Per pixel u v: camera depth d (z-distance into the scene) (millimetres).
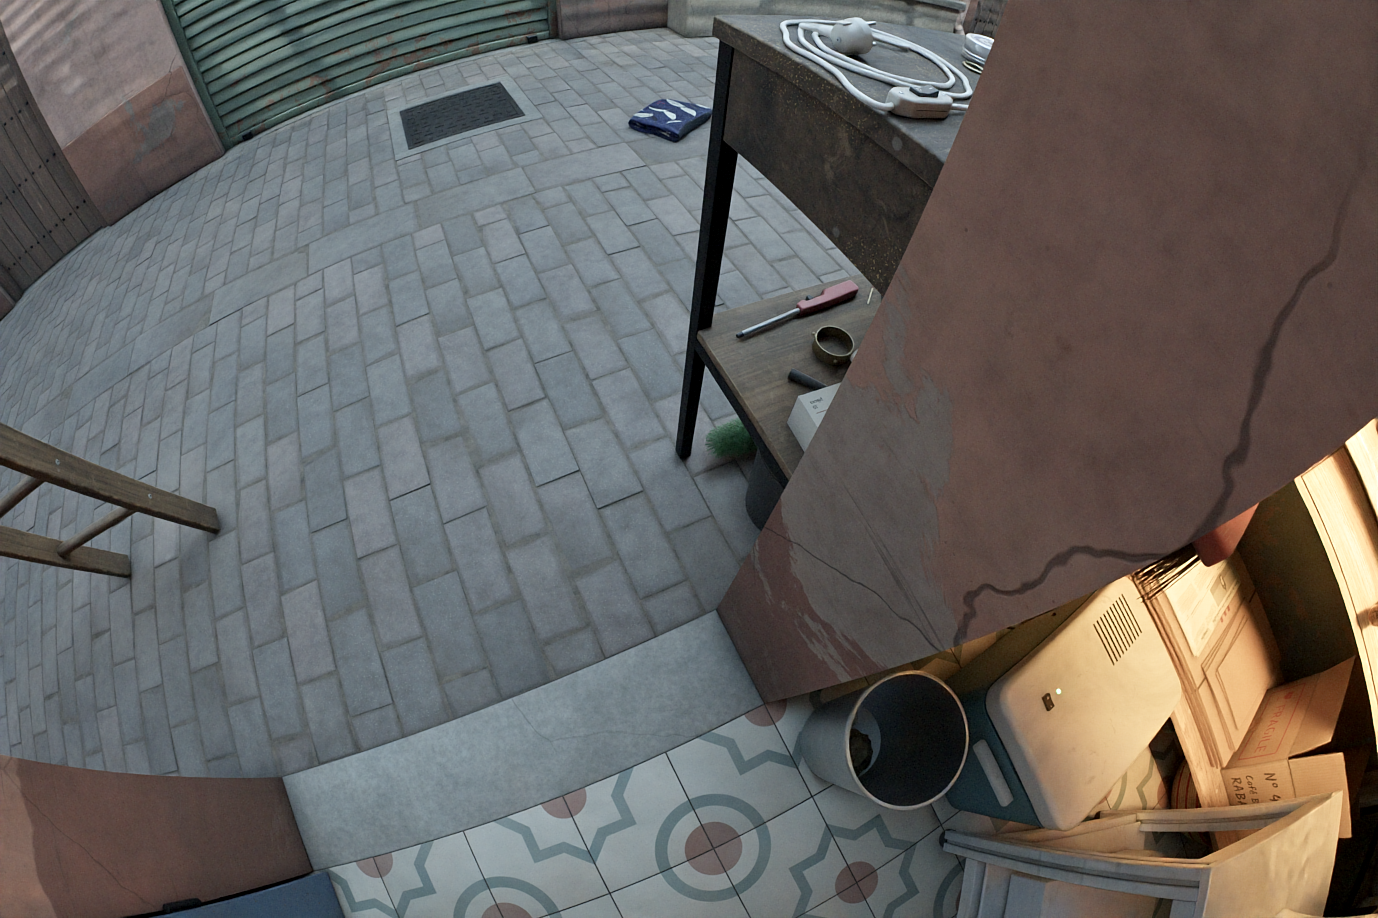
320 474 1097
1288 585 678
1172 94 88
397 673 913
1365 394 60
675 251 1444
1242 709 597
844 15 2465
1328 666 536
